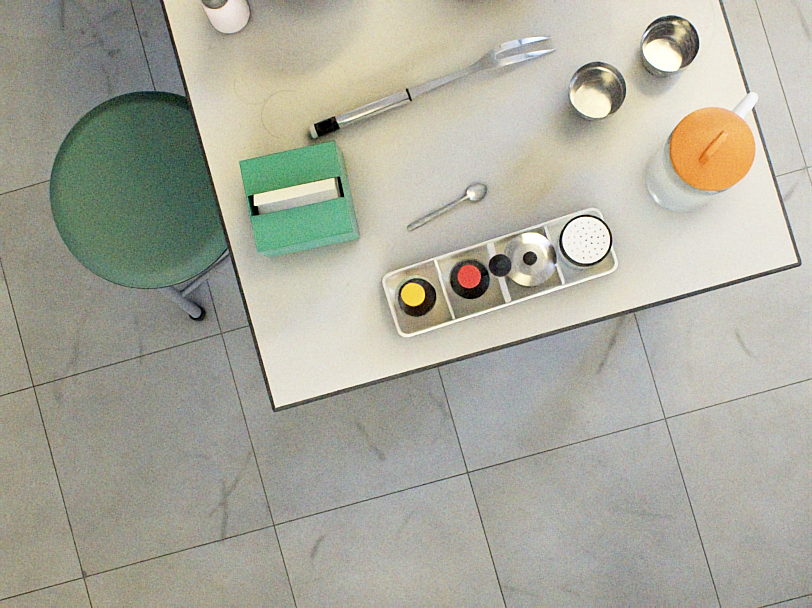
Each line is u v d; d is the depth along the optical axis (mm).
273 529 2401
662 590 2344
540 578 2361
